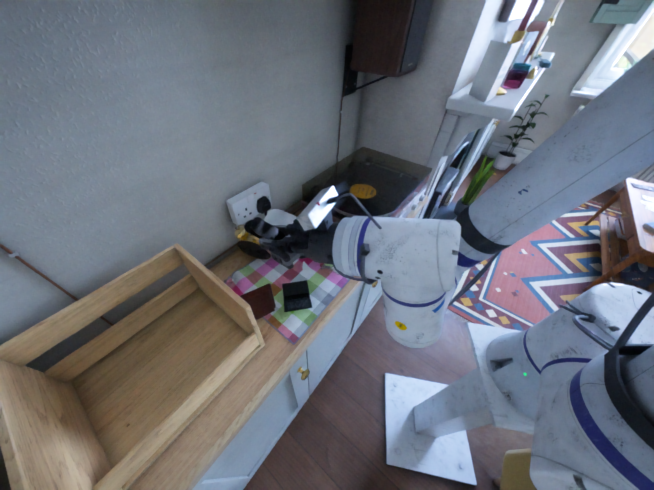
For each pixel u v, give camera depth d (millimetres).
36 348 433
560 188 271
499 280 1693
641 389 232
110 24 369
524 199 299
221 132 591
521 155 2843
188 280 638
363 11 681
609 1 1825
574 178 259
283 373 557
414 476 995
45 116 361
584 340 380
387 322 426
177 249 554
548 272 1748
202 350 577
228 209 715
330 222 392
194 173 585
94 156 426
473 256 388
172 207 581
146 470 438
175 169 546
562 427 305
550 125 2566
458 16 695
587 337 380
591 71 2174
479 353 604
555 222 2148
